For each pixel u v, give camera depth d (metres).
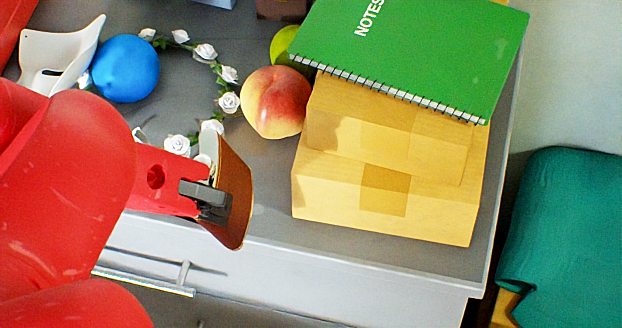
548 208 1.406
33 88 1.163
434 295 1.091
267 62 1.206
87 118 0.645
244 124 1.155
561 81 1.352
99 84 1.148
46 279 0.540
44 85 1.160
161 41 1.213
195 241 1.125
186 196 0.871
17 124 0.716
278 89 1.086
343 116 0.968
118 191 0.621
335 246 1.065
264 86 1.096
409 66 0.985
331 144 1.012
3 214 0.565
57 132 0.611
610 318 1.351
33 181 0.581
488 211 1.085
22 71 1.180
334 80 0.992
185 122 1.158
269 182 1.111
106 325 0.435
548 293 1.374
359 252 1.060
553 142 1.464
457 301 1.090
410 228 1.052
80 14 1.256
